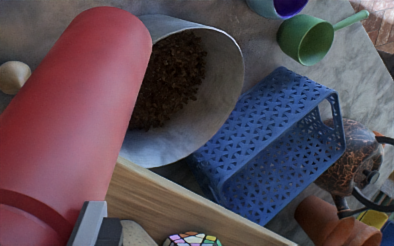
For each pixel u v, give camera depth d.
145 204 0.429
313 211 1.071
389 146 1.287
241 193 0.863
